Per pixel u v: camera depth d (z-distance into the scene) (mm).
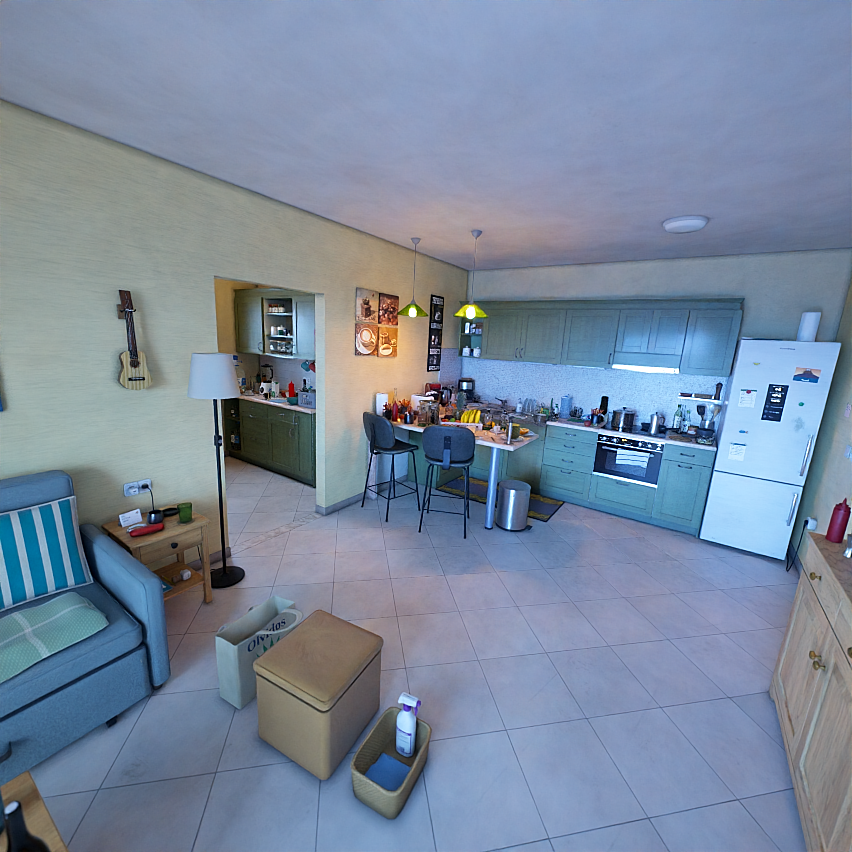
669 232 2984
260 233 2840
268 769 1574
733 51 1259
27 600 1807
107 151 2081
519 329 4670
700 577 3097
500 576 2969
